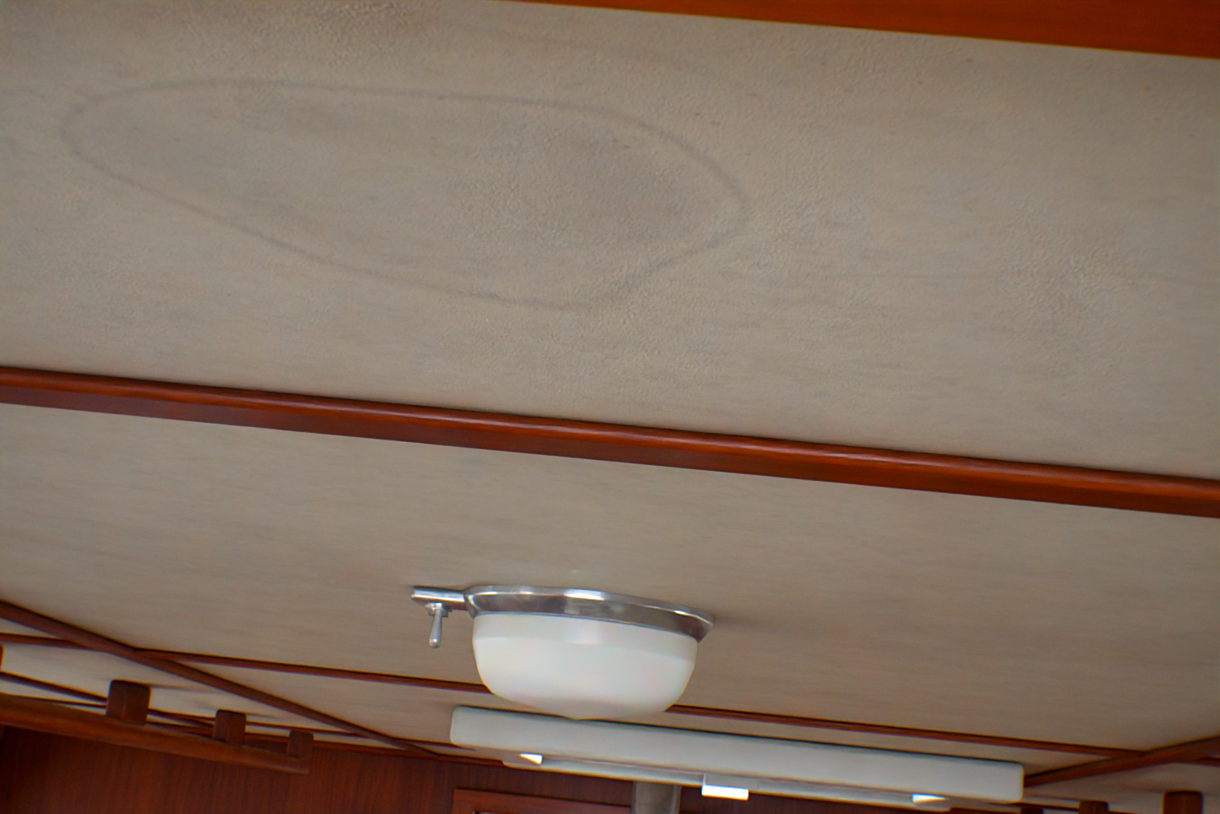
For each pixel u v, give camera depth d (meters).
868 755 1.987
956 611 0.874
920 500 0.618
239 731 2.872
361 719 2.637
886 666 1.154
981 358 0.439
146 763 3.784
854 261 0.378
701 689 1.476
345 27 0.291
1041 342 0.421
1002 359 0.438
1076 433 0.502
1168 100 0.284
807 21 0.224
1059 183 0.323
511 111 0.318
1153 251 0.352
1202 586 0.730
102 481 0.766
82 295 0.472
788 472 0.564
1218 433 0.485
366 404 0.555
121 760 3.788
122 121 0.343
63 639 1.710
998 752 1.865
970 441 0.525
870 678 1.241
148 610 1.322
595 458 0.575
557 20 0.280
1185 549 0.655
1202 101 0.283
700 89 0.300
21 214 0.408
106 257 0.435
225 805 3.758
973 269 0.375
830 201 0.345
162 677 2.148
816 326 0.428
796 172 0.332
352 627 1.277
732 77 0.294
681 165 0.335
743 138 0.319
